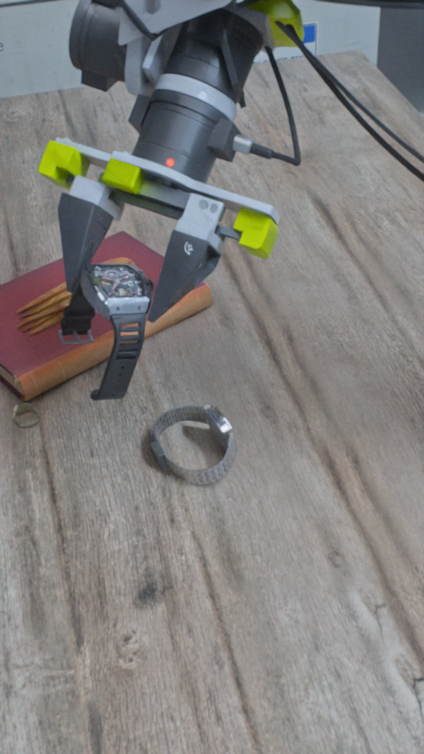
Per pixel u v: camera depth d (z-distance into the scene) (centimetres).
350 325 89.6
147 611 66.4
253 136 118.7
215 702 61.0
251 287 94.7
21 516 73.3
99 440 79.3
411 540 70.3
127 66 67.3
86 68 70.1
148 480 75.7
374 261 97.4
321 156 114.3
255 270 96.9
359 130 118.9
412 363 85.2
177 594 67.4
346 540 70.5
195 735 59.4
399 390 82.6
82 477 76.2
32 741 59.4
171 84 66.4
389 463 76.2
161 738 59.3
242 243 65.8
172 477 75.8
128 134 120.3
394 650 63.4
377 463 76.2
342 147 115.7
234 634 64.8
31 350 84.5
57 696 61.7
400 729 59.2
